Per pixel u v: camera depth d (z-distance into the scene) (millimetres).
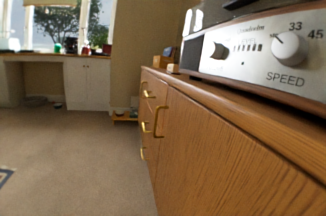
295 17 77
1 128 776
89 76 1439
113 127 1316
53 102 1576
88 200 538
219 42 176
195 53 252
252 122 102
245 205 101
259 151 97
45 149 773
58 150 809
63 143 898
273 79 105
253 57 126
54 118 1223
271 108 127
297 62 80
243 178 110
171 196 296
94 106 1587
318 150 52
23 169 545
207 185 163
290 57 77
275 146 80
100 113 1586
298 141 65
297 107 86
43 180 544
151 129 560
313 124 90
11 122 912
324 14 55
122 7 1191
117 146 1031
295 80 85
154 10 1312
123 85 1514
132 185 699
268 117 91
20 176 495
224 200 129
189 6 1171
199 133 193
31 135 857
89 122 1314
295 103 86
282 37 81
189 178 214
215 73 191
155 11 1319
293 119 95
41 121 1099
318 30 62
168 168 326
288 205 65
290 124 79
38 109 1323
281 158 80
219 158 147
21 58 1055
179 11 1402
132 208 560
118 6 1174
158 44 1477
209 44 179
